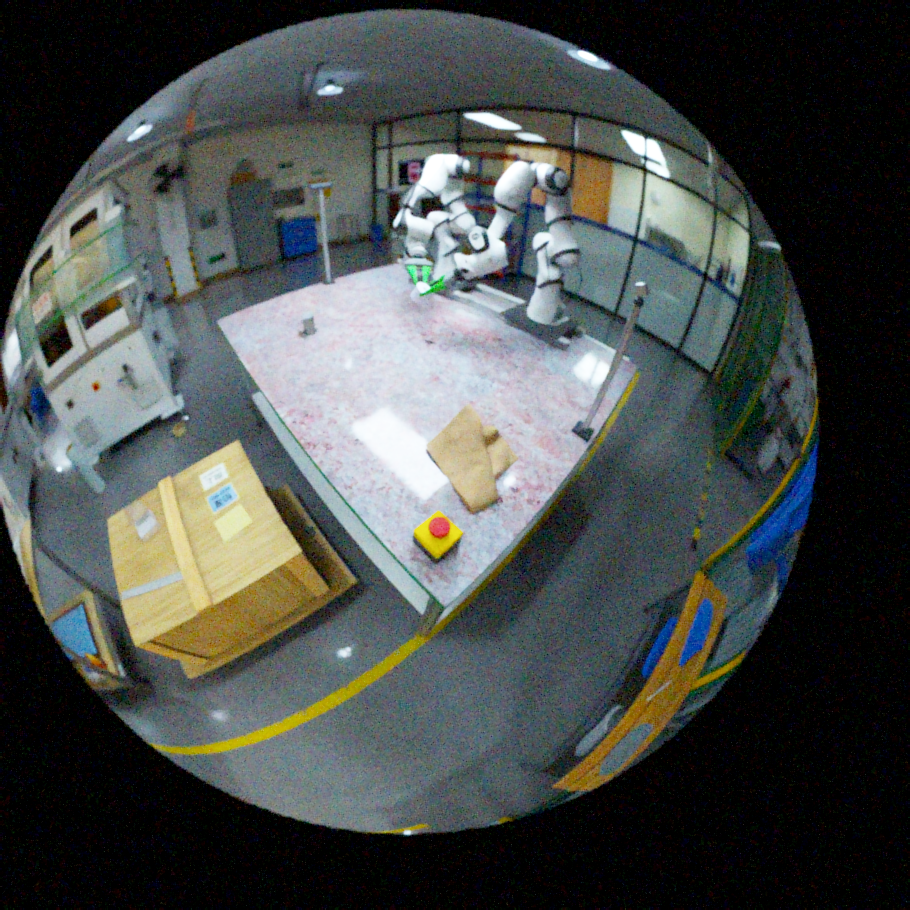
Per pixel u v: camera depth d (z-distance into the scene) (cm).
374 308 139.1
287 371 101.5
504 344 116.0
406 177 300.0
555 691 80.7
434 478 70.3
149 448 173.3
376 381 96.9
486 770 55.1
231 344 118.1
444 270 151.4
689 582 75.1
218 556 72.4
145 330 159.3
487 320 131.7
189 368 247.6
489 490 64.7
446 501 65.8
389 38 82.6
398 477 70.5
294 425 82.4
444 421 84.0
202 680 76.7
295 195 481.6
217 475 93.1
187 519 79.7
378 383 96.1
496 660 95.6
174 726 47.9
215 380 231.2
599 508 146.5
